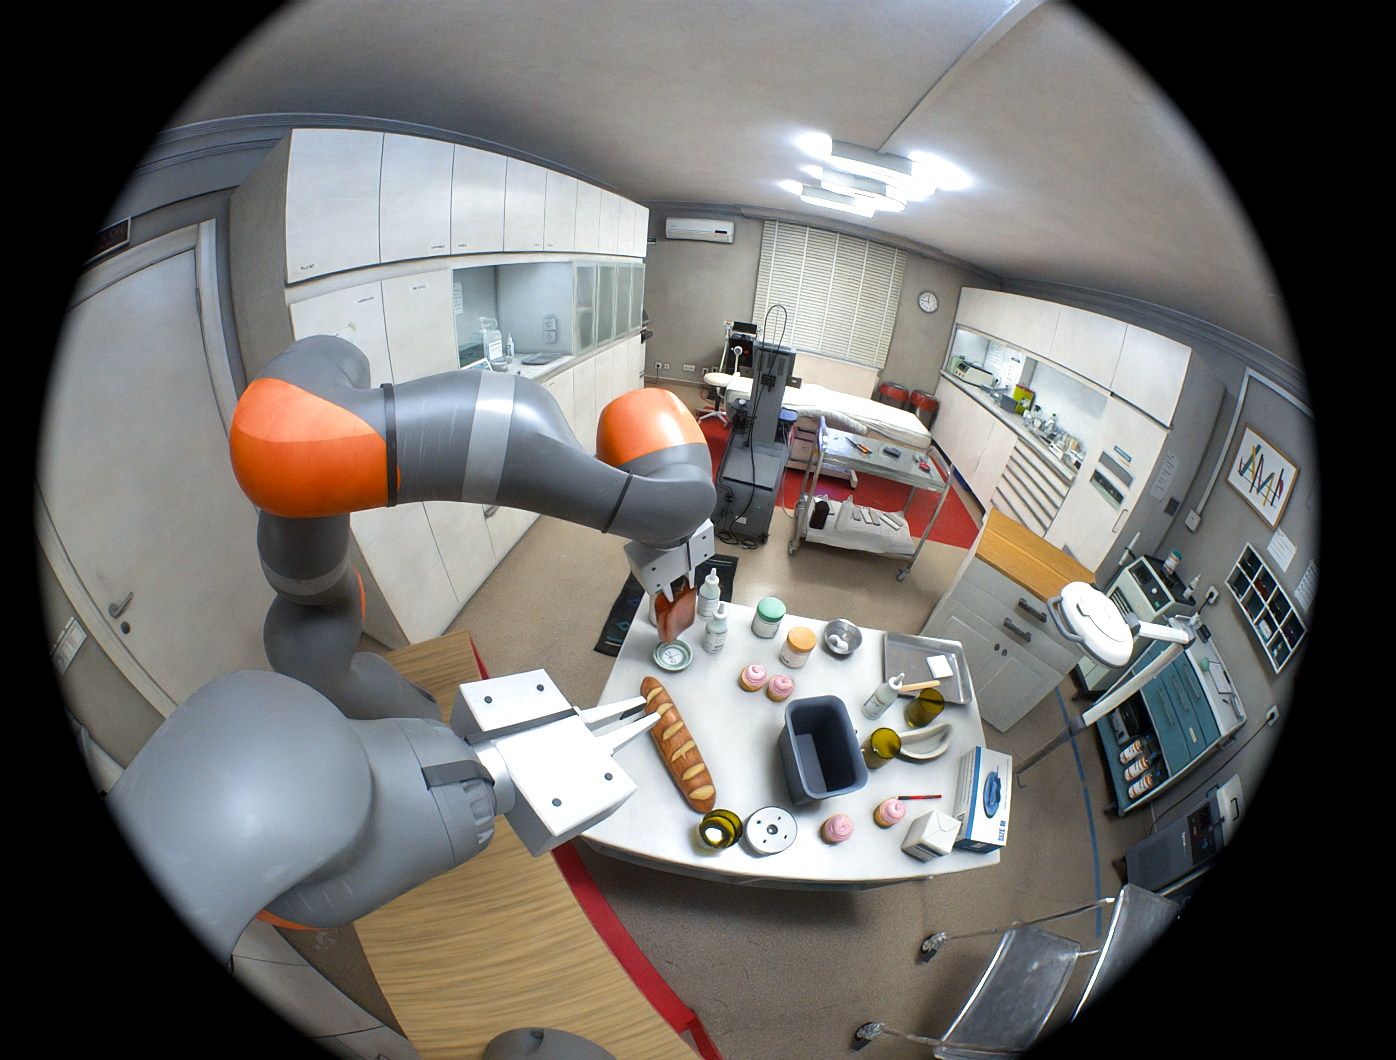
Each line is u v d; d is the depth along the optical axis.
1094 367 1.558
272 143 0.418
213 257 0.474
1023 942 0.307
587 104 1.181
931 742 0.716
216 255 0.489
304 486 0.212
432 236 1.064
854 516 2.551
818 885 0.862
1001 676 1.372
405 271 1.043
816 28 0.469
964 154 0.961
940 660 0.915
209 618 0.764
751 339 4.440
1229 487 0.595
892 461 2.161
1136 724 0.887
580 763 0.237
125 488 0.347
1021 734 1.352
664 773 0.682
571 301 2.284
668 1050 0.190
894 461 2.165
